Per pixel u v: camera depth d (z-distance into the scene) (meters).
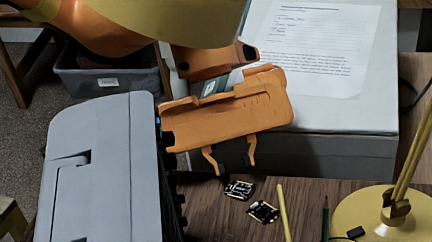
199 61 0.772
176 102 0.793
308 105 0.913
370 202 0.785
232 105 0.812
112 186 0.541
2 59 2.133
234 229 0.804
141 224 0.506
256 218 0.810
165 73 2.054
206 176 0.880
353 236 0.744
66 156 0.585
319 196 0.831
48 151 0.597
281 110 0.816
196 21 0.399
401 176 0.701
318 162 0.929
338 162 0.921
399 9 1.265
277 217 0.807
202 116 0.811
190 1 0.389
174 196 0.666
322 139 0.891
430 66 1.212
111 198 0.531
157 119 0.615
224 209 0.831
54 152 0.594
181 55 0.781
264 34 1.064
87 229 0.509
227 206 0.834
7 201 1.036
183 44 0.405
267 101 0.813
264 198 0.838
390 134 0.861
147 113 0.611
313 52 1.009
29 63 2.312
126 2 0.386
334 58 0.991
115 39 0.744
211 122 0.811
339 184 0.843
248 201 0.837
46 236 0.516
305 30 1.059
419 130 0.652
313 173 0.949
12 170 2.069
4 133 2.218
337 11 1.093
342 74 0.958
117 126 0.601
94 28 0.749
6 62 2.145
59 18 0.752
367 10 1.085
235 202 0.838
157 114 0.626
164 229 0.537
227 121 0.812
